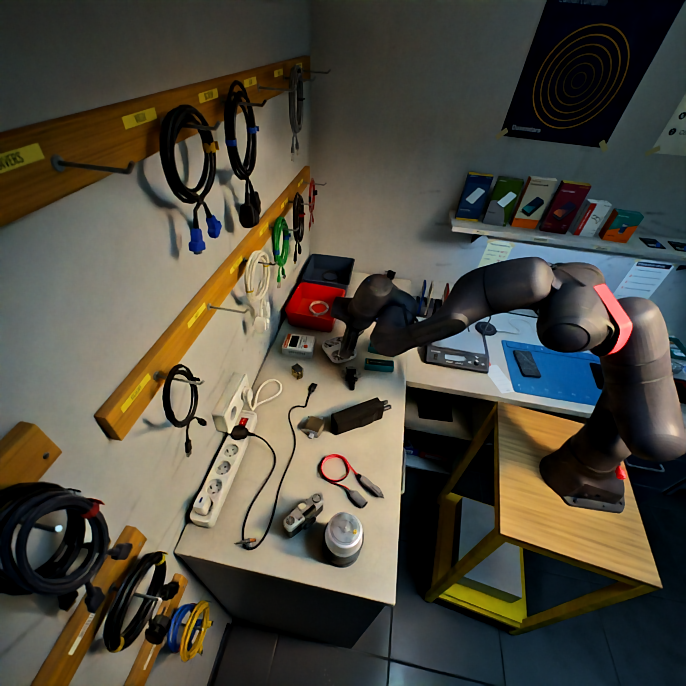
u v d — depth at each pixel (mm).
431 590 1409
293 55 1010
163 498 706
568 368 1420
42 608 450
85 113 377
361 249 1628
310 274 1614
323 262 1660
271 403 1091
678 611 1517
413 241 1554
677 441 679
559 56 1064
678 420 690
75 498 362
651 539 1731
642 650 1413
